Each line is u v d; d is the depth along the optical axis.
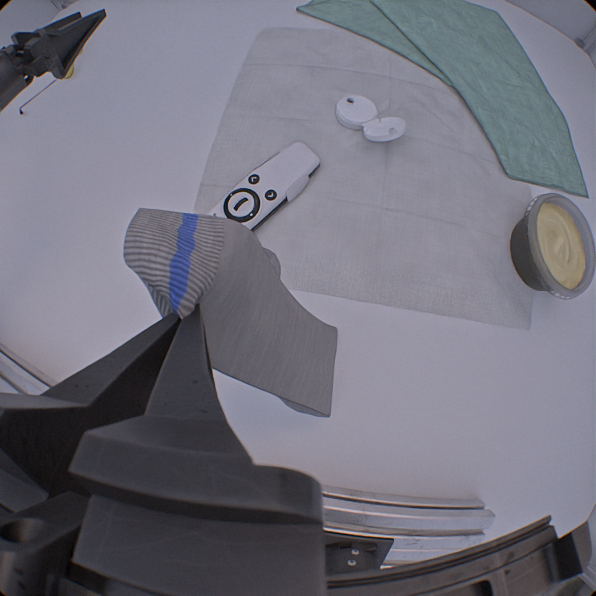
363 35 0.280
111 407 0.058
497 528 0.228
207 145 0.283
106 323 0.275
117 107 0.300
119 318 0.274
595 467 0.219
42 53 0.118
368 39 0.283
